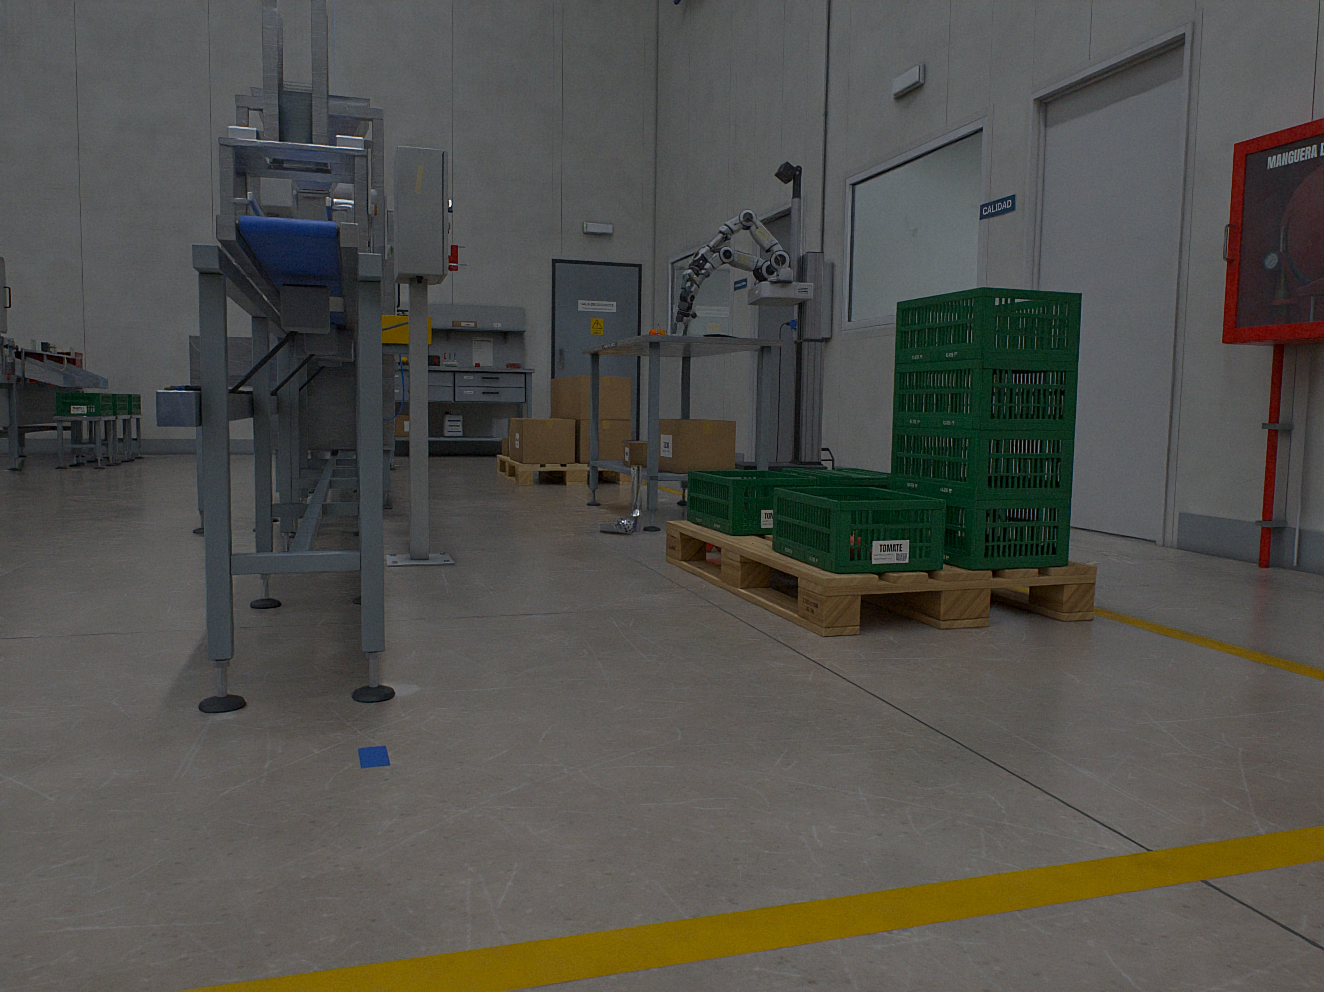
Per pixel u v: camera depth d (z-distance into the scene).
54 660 2.066
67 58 9.201
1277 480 3.604
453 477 7.316
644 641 2.321
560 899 1.104
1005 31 5.074
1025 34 4.924
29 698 1.803
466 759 1.533
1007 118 5.068
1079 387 4.672
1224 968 0.983
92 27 9.238
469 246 10.420
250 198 1.660
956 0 5.481
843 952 1.004
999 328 2.478
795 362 5.365
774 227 8.028
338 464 4.733
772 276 5.370
